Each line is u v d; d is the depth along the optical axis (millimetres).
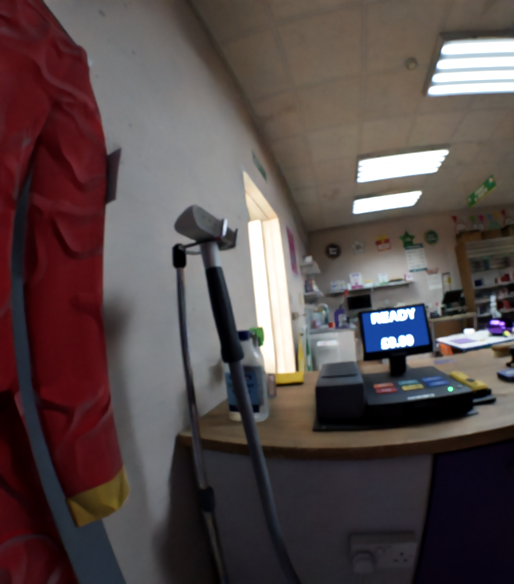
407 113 1777
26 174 177
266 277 2063
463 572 248
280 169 2567
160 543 356
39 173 179
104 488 183
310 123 2023
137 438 400
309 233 5239
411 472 344
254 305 1184
